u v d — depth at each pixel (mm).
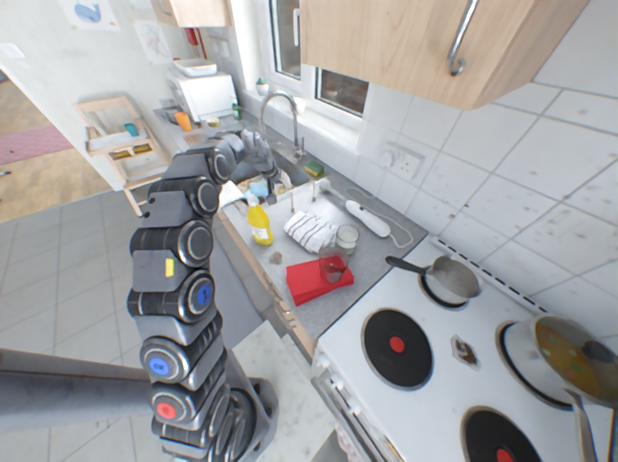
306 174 1046
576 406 386
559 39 362
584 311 527
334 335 539
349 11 351
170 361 188
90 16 1511
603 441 416
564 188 455
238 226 787
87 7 1481
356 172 957
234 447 288
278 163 1244
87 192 2244
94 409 206
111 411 227
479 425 423
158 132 2201
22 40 1399
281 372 577
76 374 188
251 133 373
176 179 221
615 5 320
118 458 951
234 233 1340
